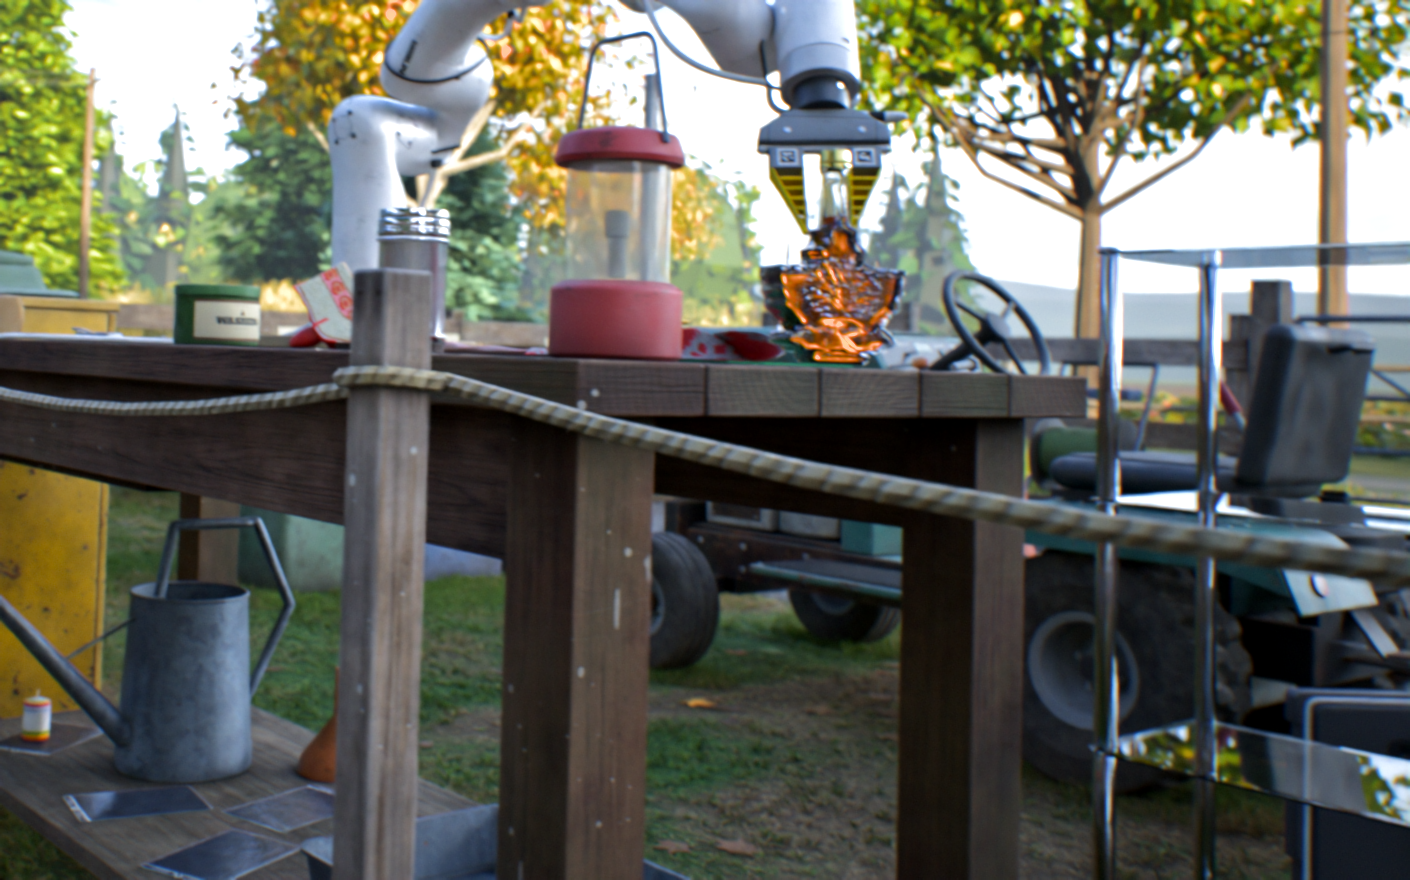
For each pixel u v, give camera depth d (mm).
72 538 2800
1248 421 3058
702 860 2544
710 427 1710
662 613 4015
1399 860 2037
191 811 1951
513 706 1132
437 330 1268
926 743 1401
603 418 922
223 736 2104
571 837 1078
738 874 2478
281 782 2095
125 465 1728
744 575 4161
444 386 1050
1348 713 2044
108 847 1801
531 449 1131
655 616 4103
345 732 1048
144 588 2226
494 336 9671
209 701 2095
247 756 2149
